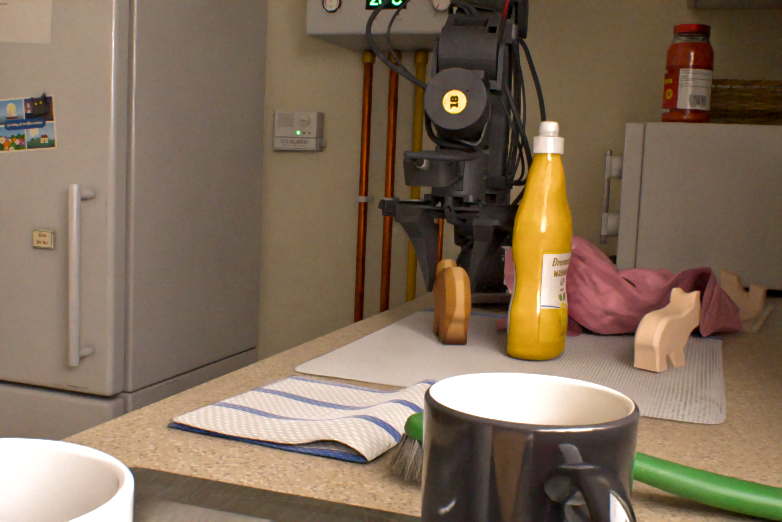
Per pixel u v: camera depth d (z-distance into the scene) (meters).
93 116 1.666
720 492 0.463
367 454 0.531
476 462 0.303
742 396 0.741
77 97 1.674
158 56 1.771
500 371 0.791
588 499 0.275
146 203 1.771
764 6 1.811
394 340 0.915
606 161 1.513
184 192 1.897
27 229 1.738
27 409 1.776
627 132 1.448
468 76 0.865
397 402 0.613
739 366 0.863
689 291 0.989
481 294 1.191
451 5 1.008
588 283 0.966
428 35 1.825
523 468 0.296
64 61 1.677
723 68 1.881
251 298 2.217
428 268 0.944
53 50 1.683
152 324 1.822
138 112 1.723
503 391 0.370
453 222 0.931
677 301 0.858
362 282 2.144
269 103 2.237
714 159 1.406
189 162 1.907
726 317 1.005
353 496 0.480
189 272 1.939
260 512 0.446
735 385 0.781
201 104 1.934
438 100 0.869
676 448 0.590
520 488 0.297
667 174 1.432
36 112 1.695
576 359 0.861
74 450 0.253
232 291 2.124
